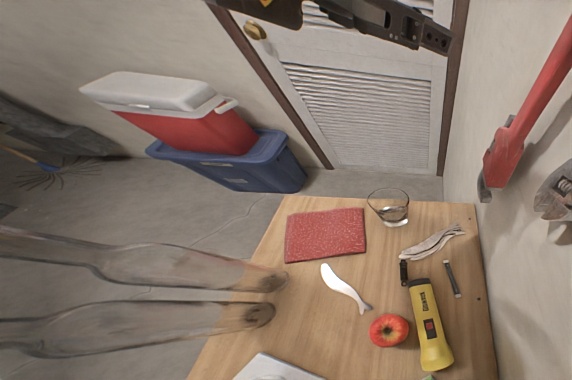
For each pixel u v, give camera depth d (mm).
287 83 1017
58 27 792
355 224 463
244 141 1112
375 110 1187
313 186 1546
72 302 971
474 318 399
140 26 797
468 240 497
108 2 732
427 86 1067
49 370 841
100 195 1278
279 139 1214
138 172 1405
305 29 821
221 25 795
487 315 406
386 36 145
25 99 1052
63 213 1188
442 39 181
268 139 1219
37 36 816
